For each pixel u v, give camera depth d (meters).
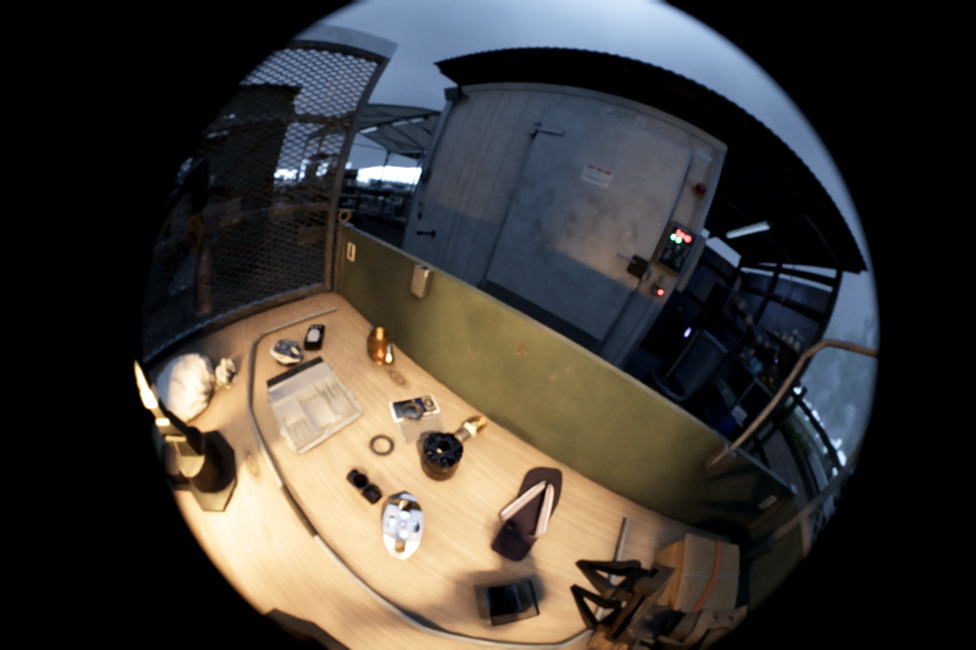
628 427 0.416
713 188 0.882
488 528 0.344
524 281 1.707
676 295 3.298
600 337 1.569
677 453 0.374
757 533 0.201
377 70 0.305
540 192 1.413
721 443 0.314
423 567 0.235
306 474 0.274
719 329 2.727
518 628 0.157
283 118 0.195
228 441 0.186
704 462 0.339
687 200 1.027
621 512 0.432
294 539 0.153
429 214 2.010
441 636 0.112
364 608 0.114
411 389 0.581
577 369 0.433
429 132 3.292
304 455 0.302
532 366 0.479
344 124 0.412
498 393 0.549
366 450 0.389
